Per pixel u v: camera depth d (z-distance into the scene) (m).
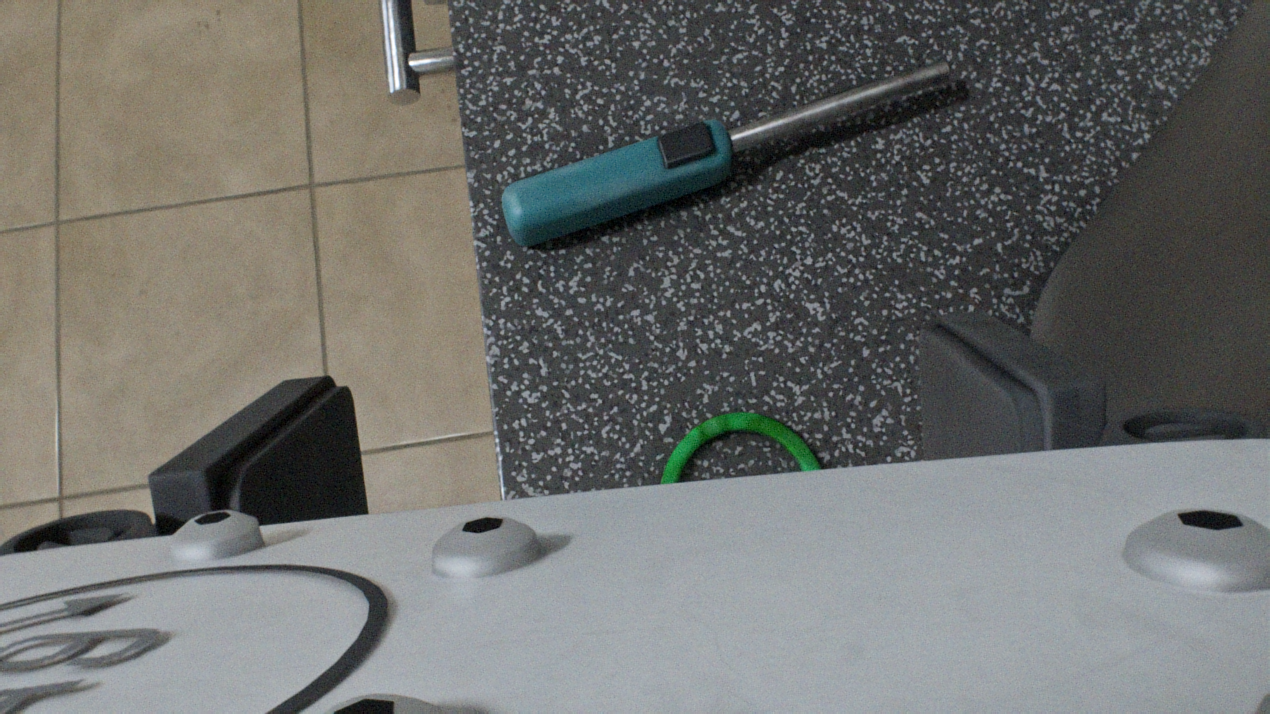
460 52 0.527
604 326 0.497
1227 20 0.545
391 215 1.460
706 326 0.499
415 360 1.414
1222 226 0.270
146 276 1.428
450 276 1.442
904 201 0.516
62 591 0.052
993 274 0.509
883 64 0.533
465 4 0.533
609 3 0.536
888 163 0.521
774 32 0.535
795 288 0.504
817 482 0.061
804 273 0.506
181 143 1.474
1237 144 0.262
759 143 0.499
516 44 0.529
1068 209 0.518
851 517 0.051
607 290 0.501
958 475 0.059
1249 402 0.279
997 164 0.522
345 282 1.436
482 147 0.516
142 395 1.391
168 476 0.096
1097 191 0.521
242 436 0.106
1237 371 0.279
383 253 1.447
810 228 0.512
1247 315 0.264
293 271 1.437
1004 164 0.522
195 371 1.401
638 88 0.526
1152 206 0.331
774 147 0.521
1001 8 0.542
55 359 1.398
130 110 1.483
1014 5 0.543
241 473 0.099
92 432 1.378
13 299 1.415
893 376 0.496
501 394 0.488
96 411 1.384
